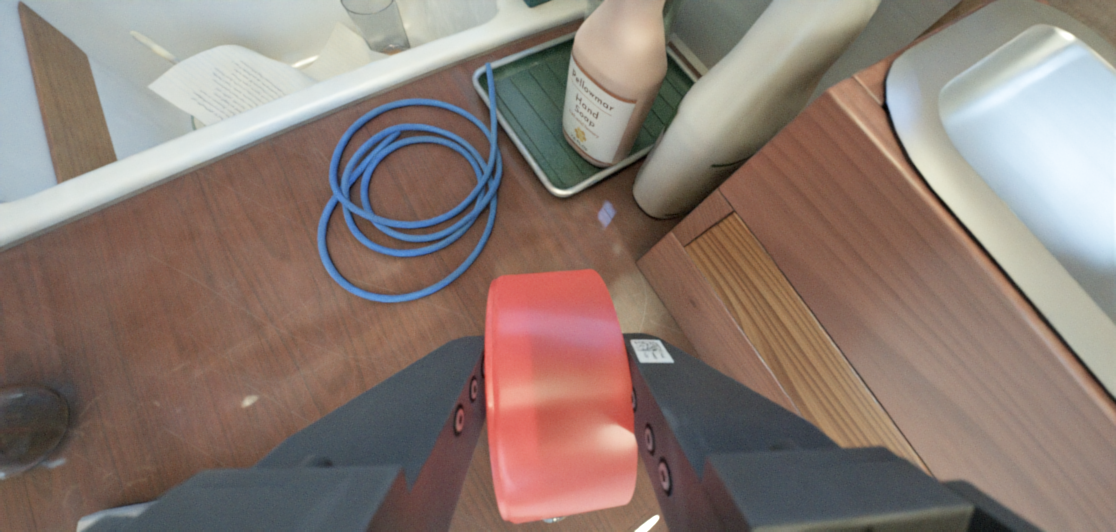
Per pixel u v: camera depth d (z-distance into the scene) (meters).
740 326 0.157
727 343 0.175
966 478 0.092
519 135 0.242
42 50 0.268
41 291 0.176
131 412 0.166
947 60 0.081
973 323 0.073
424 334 0.198
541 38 0.279
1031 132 0.112
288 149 0.221
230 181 0.210
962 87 0.118
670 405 0.074
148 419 0.166
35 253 0.182
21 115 0.230
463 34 0.257
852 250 0.090
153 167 0.197
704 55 0.281
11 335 0.168
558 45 0.265
